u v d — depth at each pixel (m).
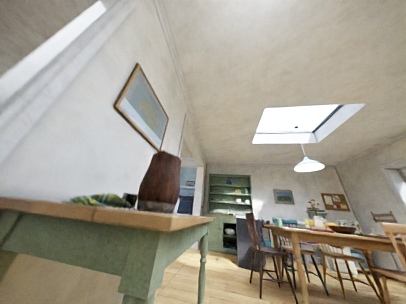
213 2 1.209
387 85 1.727
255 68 1.695
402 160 2.511
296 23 1.281
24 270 0.433
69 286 0.560
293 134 3.244
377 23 1.229
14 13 1.572
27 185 0.438
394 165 2.642
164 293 1.362
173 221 0.248
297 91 1.927
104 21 0.696
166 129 1.437
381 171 2.845
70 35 0.608
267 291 1.621
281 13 1.231
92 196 0.379
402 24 1.219
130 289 0.234
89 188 0.640
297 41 1.406
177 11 1.286
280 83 1.843
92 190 0.655
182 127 2.053
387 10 1.152
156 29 1.252
